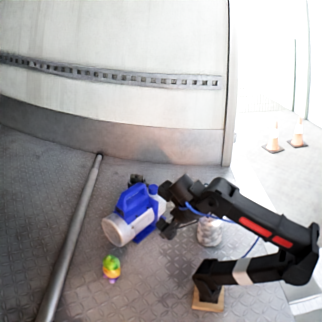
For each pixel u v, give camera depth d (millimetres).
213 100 1060
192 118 1047
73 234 401
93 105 1106
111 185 754
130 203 497
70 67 1138
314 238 179
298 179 1621
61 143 1056
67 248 338
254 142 2749
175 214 357
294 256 175
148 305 204
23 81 1169
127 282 272
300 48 4095
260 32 6655
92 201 621
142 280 283
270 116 3849
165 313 181
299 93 3874
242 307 178
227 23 1146
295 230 208
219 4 1173
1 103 1139
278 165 1999
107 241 422
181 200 341
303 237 189
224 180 346
